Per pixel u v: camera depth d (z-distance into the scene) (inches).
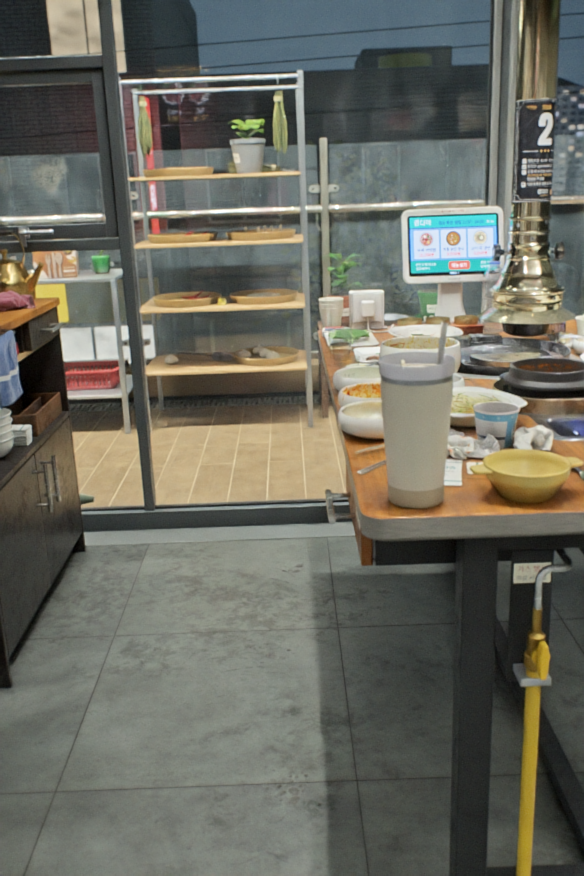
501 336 82.49
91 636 87.94
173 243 153.89
